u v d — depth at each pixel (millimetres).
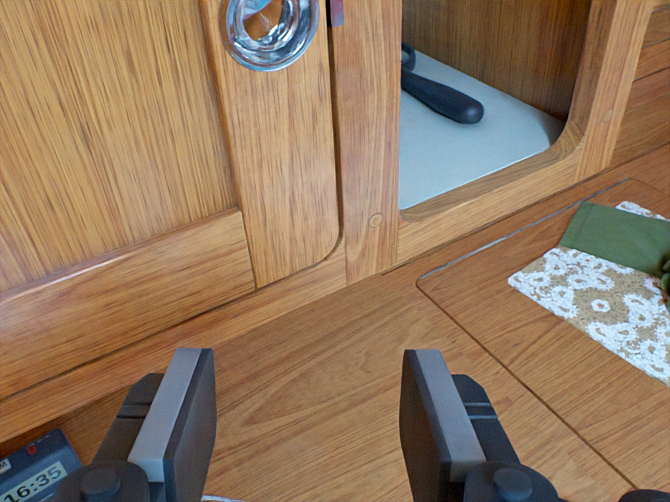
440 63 558
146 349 315
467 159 427
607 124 421
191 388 104
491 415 105
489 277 888
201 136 271
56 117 234
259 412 707
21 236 253
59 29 218
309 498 621
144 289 294
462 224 397
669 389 717
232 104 264
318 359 763
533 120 464
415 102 500
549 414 702
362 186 331
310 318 820
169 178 274
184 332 322
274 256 326
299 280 346
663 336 776
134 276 286
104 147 251
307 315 824
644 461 648
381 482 629
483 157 427
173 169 273
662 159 1102
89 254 274
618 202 1009
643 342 770
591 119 408
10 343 271
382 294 847
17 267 260
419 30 571
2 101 221
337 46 274
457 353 756
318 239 336
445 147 441
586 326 798
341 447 664
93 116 241
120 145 254
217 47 246
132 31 231
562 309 824
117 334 300
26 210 248
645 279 858
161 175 271
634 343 770
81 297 278
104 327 294
